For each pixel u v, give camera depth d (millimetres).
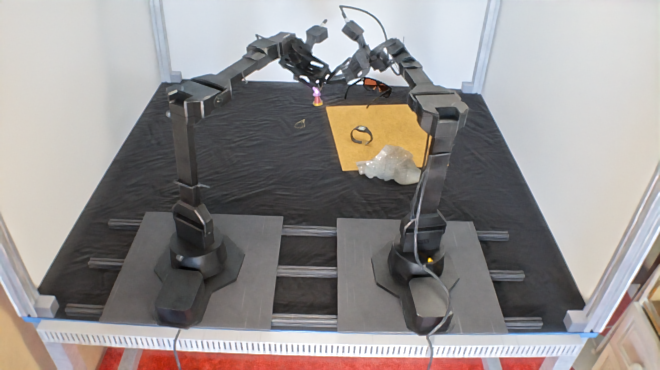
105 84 1525
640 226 930
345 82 1305
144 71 1866
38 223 1168
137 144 1688
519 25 1680
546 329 1132
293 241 1340
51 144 1218
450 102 993
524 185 1586
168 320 1066
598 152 1167
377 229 1352
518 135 1681
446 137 985
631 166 1029
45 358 1433
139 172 1560
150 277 1180
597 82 1174
